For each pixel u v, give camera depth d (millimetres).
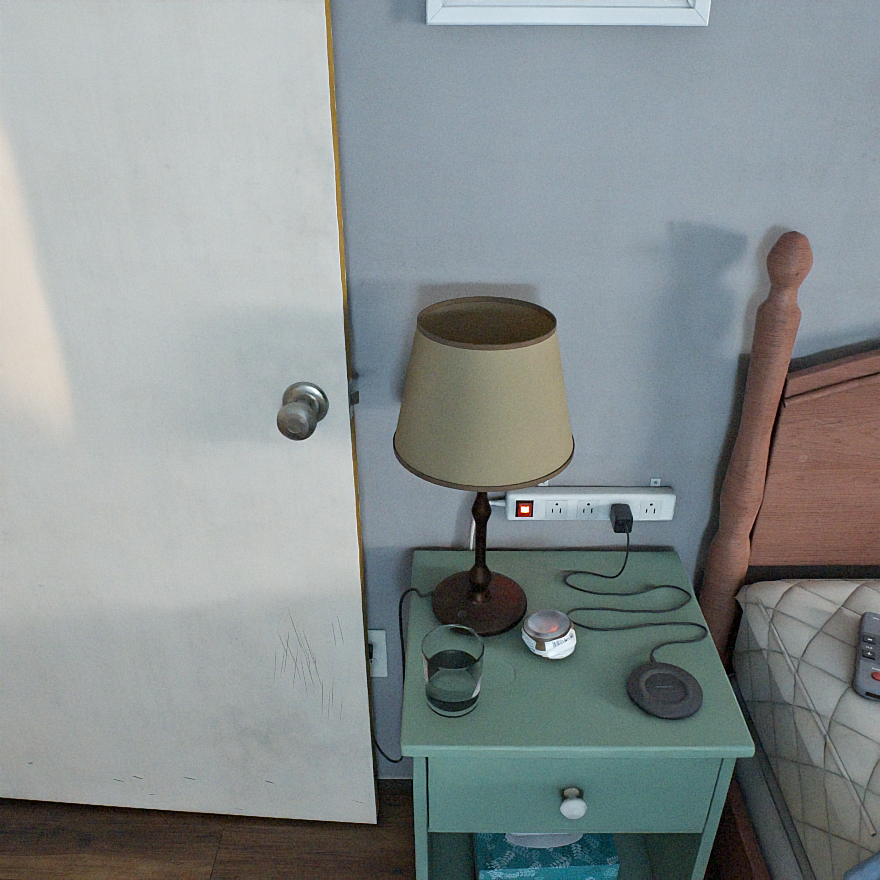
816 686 1054
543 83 1011
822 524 1254
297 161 953
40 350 1097
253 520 1212
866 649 1080
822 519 1249
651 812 1058
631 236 1103
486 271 1130
